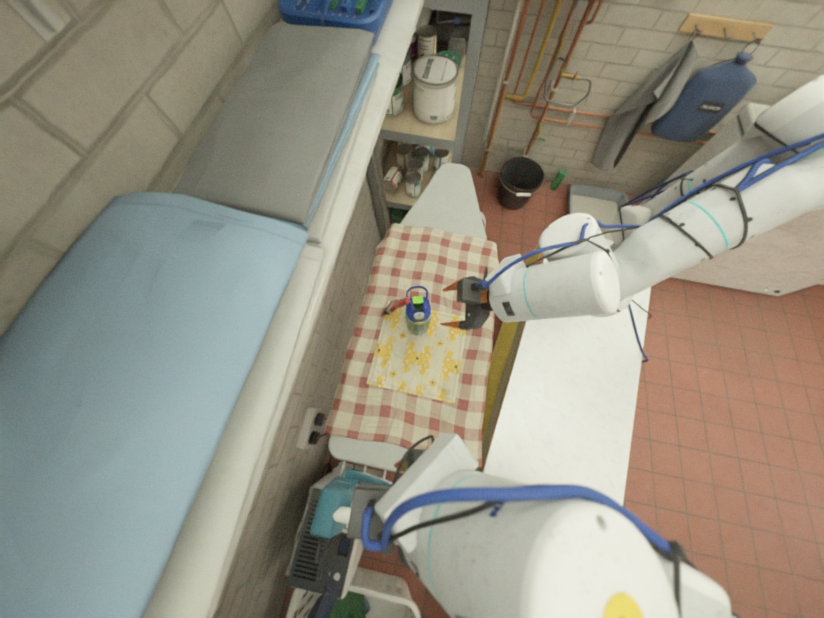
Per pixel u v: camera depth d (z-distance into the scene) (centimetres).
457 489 17.4
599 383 104.7
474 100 180.2
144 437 22.9
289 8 51.9
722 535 145.1
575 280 45.1
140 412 23.5
